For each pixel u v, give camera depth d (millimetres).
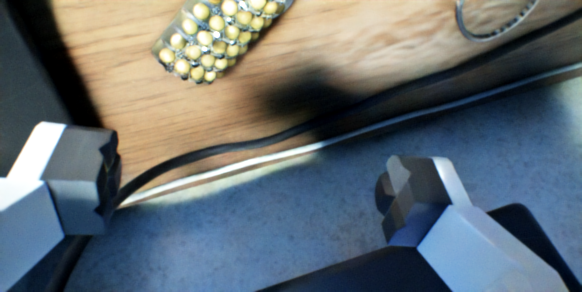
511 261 82
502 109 364
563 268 132
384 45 233
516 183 325
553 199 318
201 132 244
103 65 180
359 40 223
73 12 156
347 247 295
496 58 273
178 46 173
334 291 127
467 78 295
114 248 292
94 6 156
